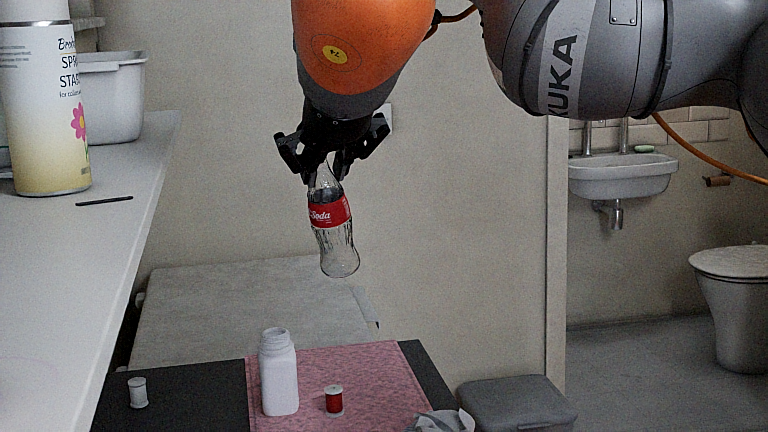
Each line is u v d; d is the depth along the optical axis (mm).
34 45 719
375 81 796
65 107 743
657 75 679
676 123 3847
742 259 3417
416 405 1333
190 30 2202
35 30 716
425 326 2521
